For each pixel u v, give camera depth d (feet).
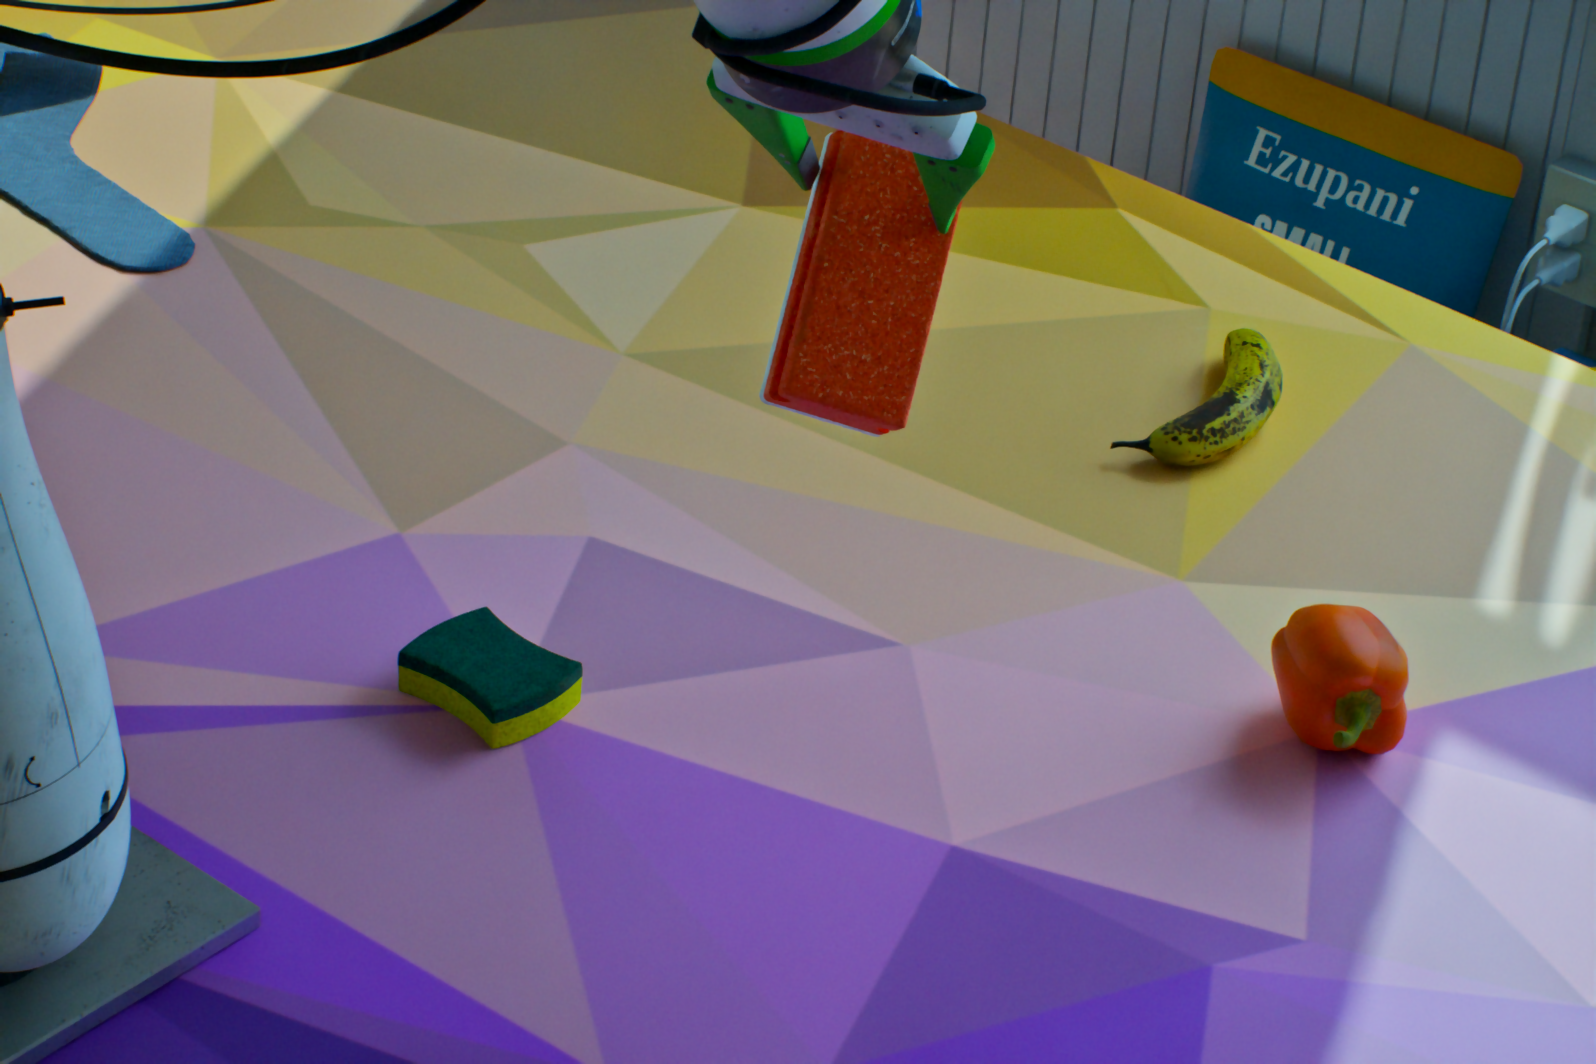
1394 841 6.774
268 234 8.420
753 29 5.544
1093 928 6.503
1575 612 7.459
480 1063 6.096
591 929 6.408
